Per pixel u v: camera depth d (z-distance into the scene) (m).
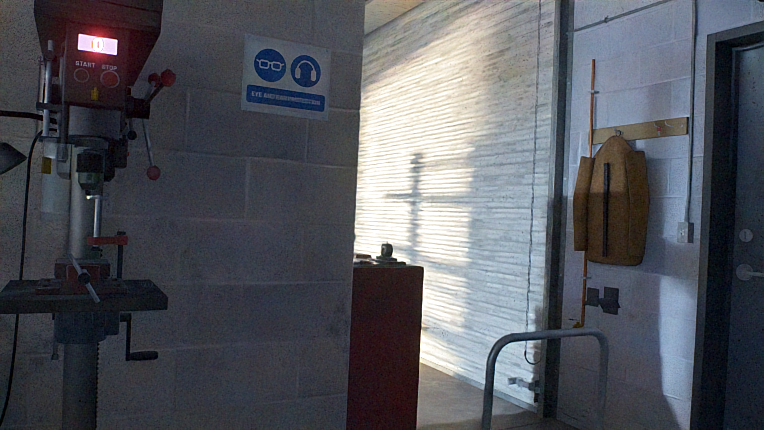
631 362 3.065
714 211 2.720
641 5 3.100
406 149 5.188
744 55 2.761
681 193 2.852
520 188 3.849
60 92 1.207
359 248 5.898
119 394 1.688
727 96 2.760
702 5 2.781
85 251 1.322
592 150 3.367
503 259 3.943
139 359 1.426
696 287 2.759
